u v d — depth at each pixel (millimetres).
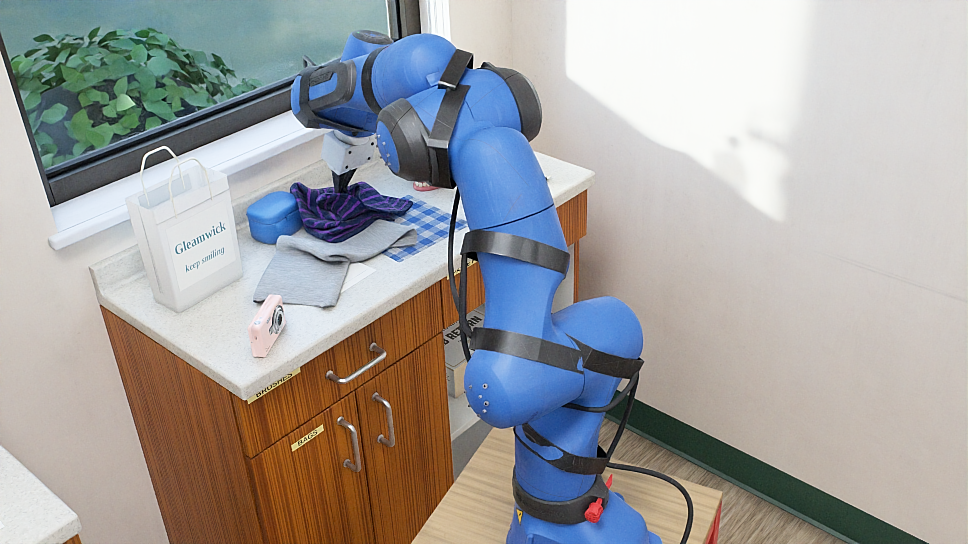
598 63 2220
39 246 1634
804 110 1930
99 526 1925
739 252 2181
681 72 2083
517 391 1171
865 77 1821
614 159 2309
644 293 2428
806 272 2086
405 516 1984
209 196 1637
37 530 1230
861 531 2285
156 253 1614
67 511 1255
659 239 2321
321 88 1490
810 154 1962
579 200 2076
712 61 2021
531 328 1181
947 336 1933
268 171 1940
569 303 2253
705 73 2044
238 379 1513
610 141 2294
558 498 1313
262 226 1827
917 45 1735
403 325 1772
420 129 1207
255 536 1724
